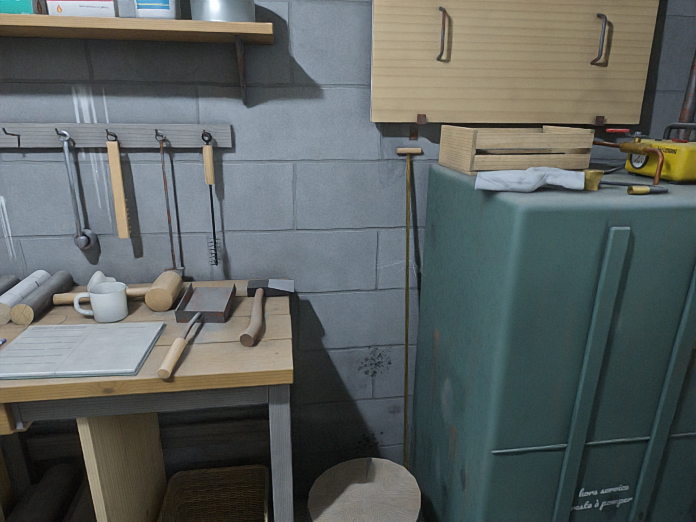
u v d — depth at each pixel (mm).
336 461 1660
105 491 1021
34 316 1091
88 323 1102
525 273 867
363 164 1337
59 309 1171
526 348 921
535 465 1023
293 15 1191
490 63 1251
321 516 1180
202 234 1336
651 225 872
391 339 1533
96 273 1269
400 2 1180
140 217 1297
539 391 960
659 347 967
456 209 1120
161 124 1211
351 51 1237
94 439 972
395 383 1590
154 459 1403
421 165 1362
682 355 970
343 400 1582
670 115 1420
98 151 1229
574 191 916
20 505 1318
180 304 1127
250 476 1628
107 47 1156
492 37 1234
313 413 1582
